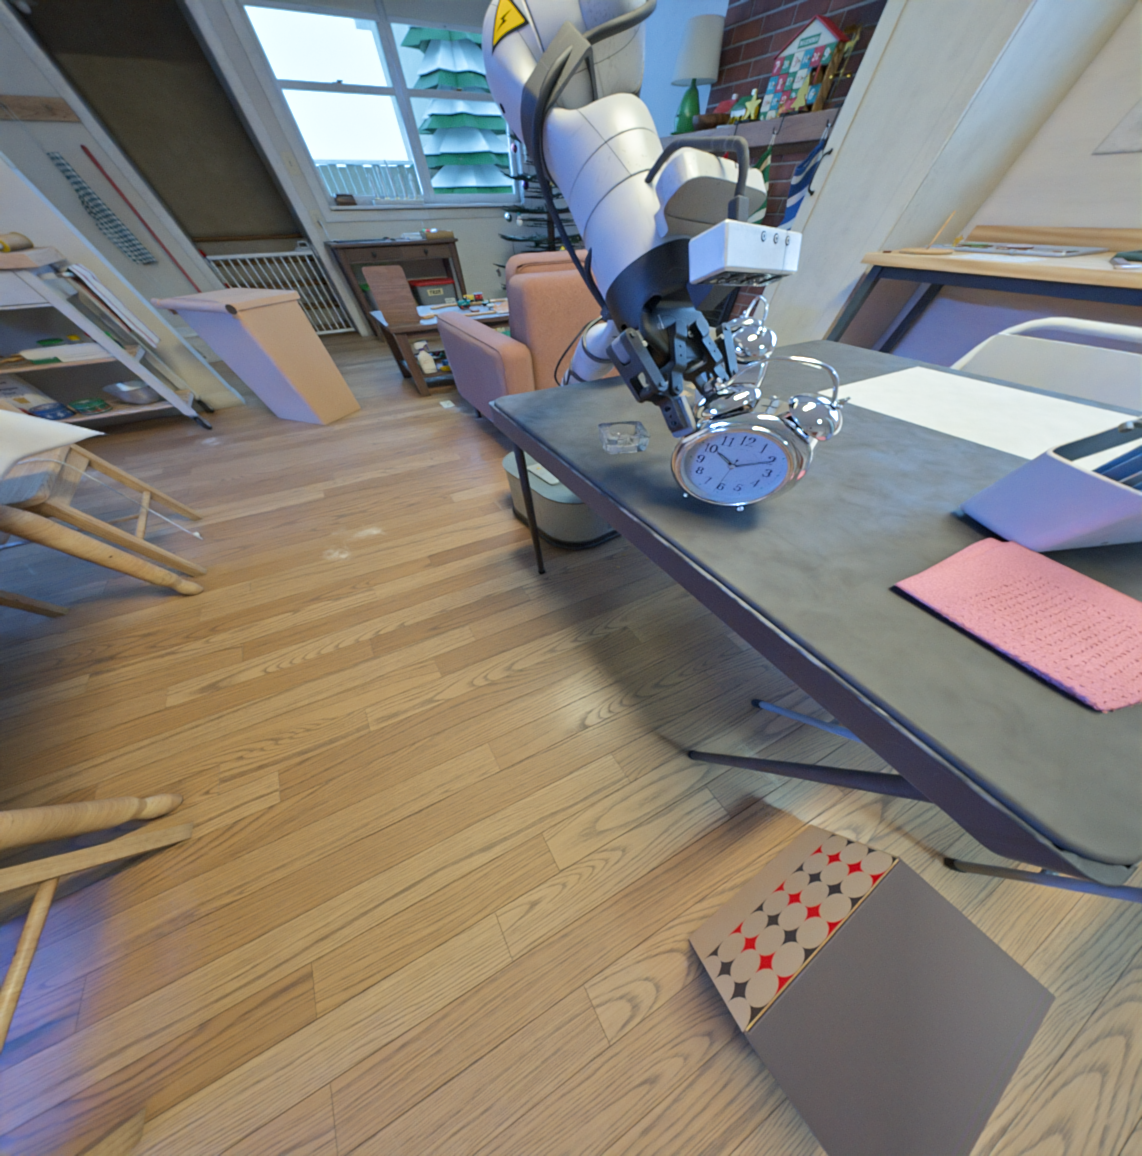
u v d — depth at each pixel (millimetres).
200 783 755
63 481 928
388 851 671
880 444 454
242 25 1907
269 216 3406
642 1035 520
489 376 1343
